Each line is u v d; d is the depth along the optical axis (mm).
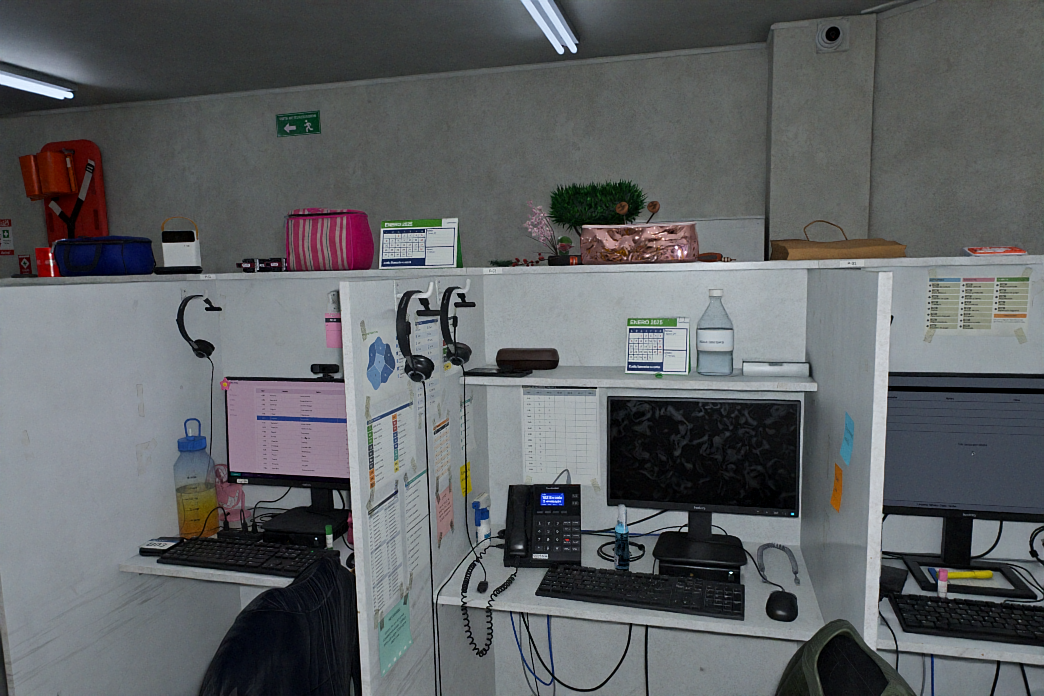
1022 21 2673
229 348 2142
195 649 2054
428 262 1890
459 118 3915
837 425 1299
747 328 1766
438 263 1885
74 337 1651
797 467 1611
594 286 1846
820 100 3209
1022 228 2734
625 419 1700
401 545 1416
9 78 3609
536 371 1796
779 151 3279
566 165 3804
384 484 1336
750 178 3586
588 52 3605
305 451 1913
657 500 1694
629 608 1492
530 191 3871
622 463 1709
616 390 1867
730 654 1884
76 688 1666
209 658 2113
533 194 3869
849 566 1178
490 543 1834
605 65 3688
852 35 3144
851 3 2996
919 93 3015
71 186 4474
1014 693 1723
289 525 1882
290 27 3137
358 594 1274
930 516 1589
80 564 1673
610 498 1722
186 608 2017
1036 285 1600
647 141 3686
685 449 1670
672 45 3520
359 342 1239
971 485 1560
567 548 1685
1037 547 1669
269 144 4219
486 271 1797
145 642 1870
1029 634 1322
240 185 4302
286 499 2162
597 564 1714
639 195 1875
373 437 1289
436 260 1887
